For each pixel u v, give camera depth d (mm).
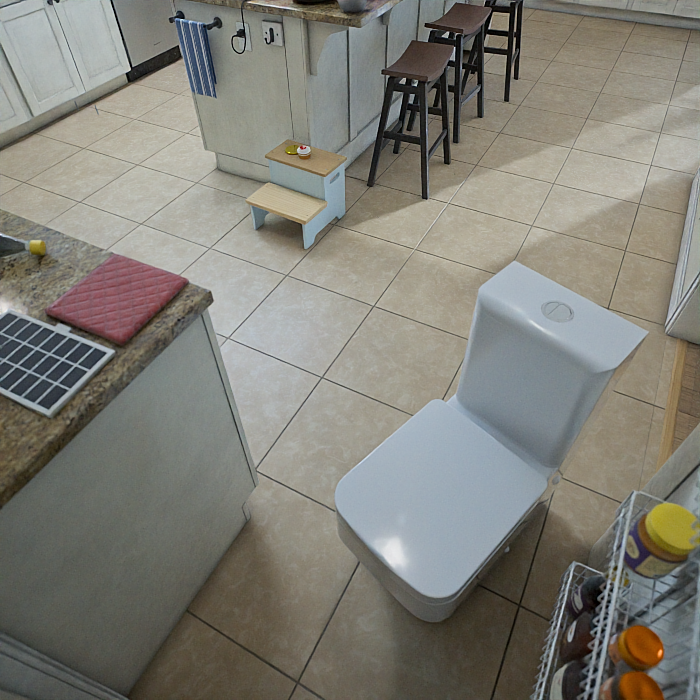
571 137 3323
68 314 972
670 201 2825
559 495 1705
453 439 1324
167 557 1290
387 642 1427
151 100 3793
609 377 1045
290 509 1687
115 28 3662
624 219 2721
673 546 772
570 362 1068
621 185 2939
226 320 2269
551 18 4865
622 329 1090
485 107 3631
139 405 993
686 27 4617
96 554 1034
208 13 2459
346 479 1255
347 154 3062
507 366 1219
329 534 1630
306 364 2095
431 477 1255
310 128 2621
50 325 958
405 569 1112
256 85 2600
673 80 3886
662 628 886
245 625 1461
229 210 2834
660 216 2734
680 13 4501
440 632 1441
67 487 898
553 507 1678
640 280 2401
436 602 1098
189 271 2495
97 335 951
